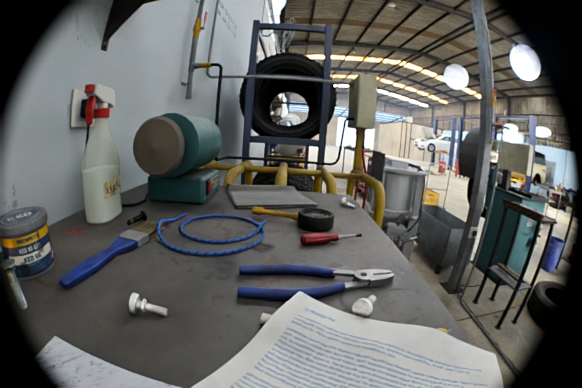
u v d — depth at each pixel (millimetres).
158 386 126
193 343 178
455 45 9175
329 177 950
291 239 408
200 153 519
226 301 241
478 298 1462
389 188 1954
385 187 1976
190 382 139
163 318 200
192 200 548
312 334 191
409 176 1902
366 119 1107
